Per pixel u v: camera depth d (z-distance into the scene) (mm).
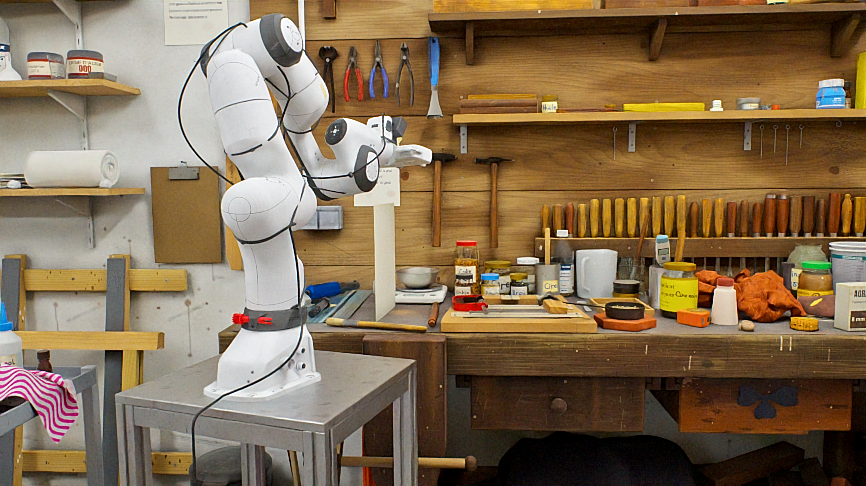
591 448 1705
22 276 2172
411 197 2092
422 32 2043
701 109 1974
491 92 2046
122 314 2126
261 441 1075
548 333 1511
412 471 1381
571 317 1568
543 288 1887
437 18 1894
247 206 1126
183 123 2137
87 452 1486
